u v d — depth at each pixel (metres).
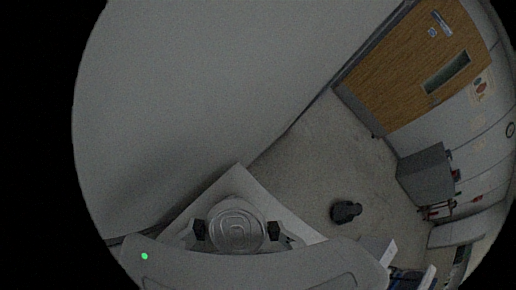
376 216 1.252
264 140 0.572
